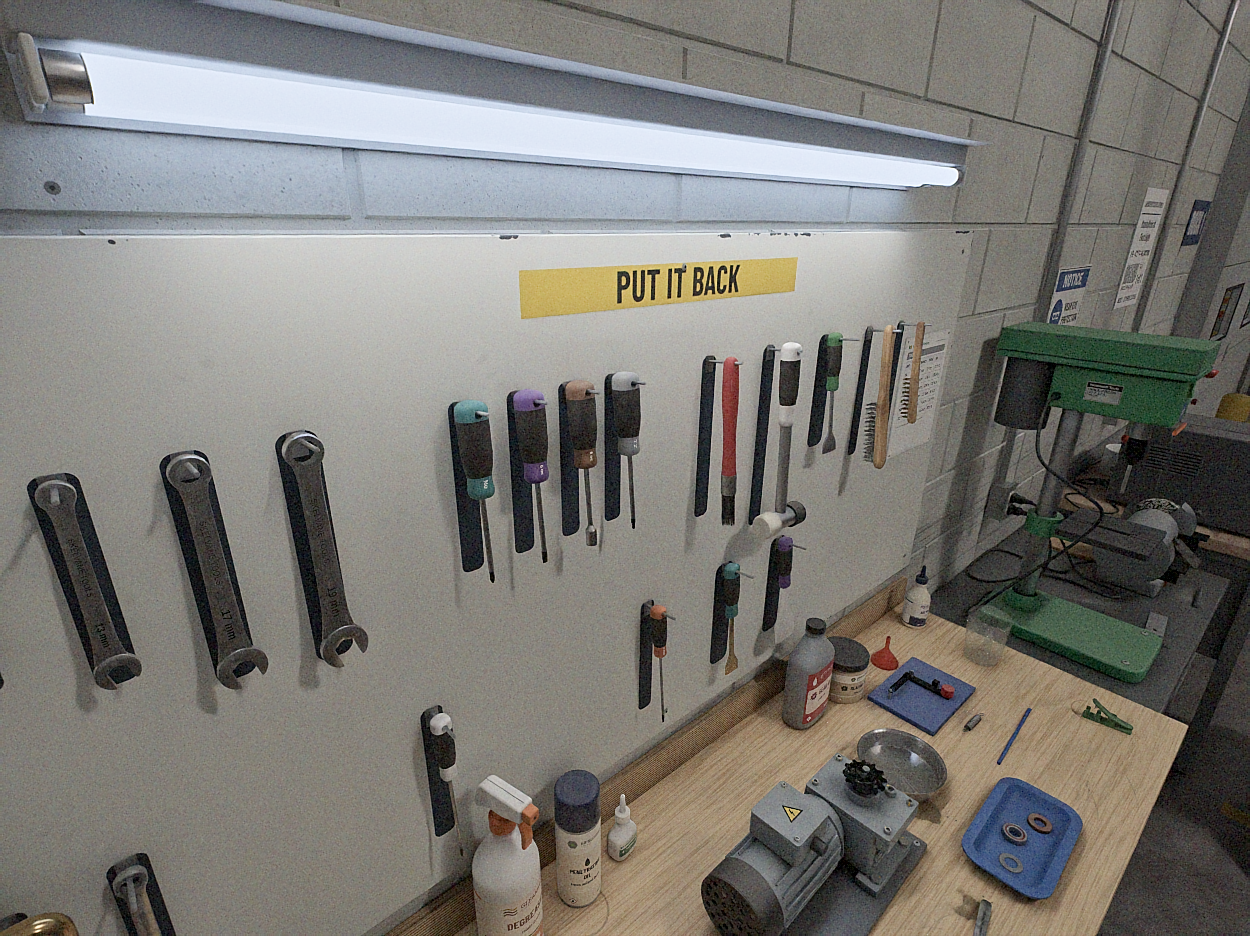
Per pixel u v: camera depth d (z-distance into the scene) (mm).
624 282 777
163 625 550
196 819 616
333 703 677
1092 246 1987
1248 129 2828
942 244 1289
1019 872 1003
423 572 704
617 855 1009
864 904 945
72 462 479
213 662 585
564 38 665
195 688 581
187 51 404
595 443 763
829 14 917
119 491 503
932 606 1843
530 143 572
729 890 857
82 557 482
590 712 965
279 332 545
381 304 594
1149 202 2247
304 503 577
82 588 486
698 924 927
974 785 1161
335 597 615
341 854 738
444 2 580
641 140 644
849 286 1108
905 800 992
